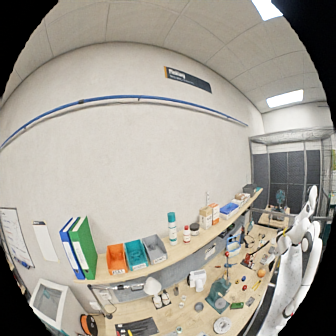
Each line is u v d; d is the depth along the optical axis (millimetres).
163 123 799
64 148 500
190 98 914
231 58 816
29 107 264
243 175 1331
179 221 855
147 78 741
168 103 817
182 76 880
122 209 675
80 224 430
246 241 1023
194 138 920
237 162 1244
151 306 612
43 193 407
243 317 260
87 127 572
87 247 414
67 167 514
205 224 770
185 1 288
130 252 612
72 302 279
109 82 618
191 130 908
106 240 618
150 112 756
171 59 837
